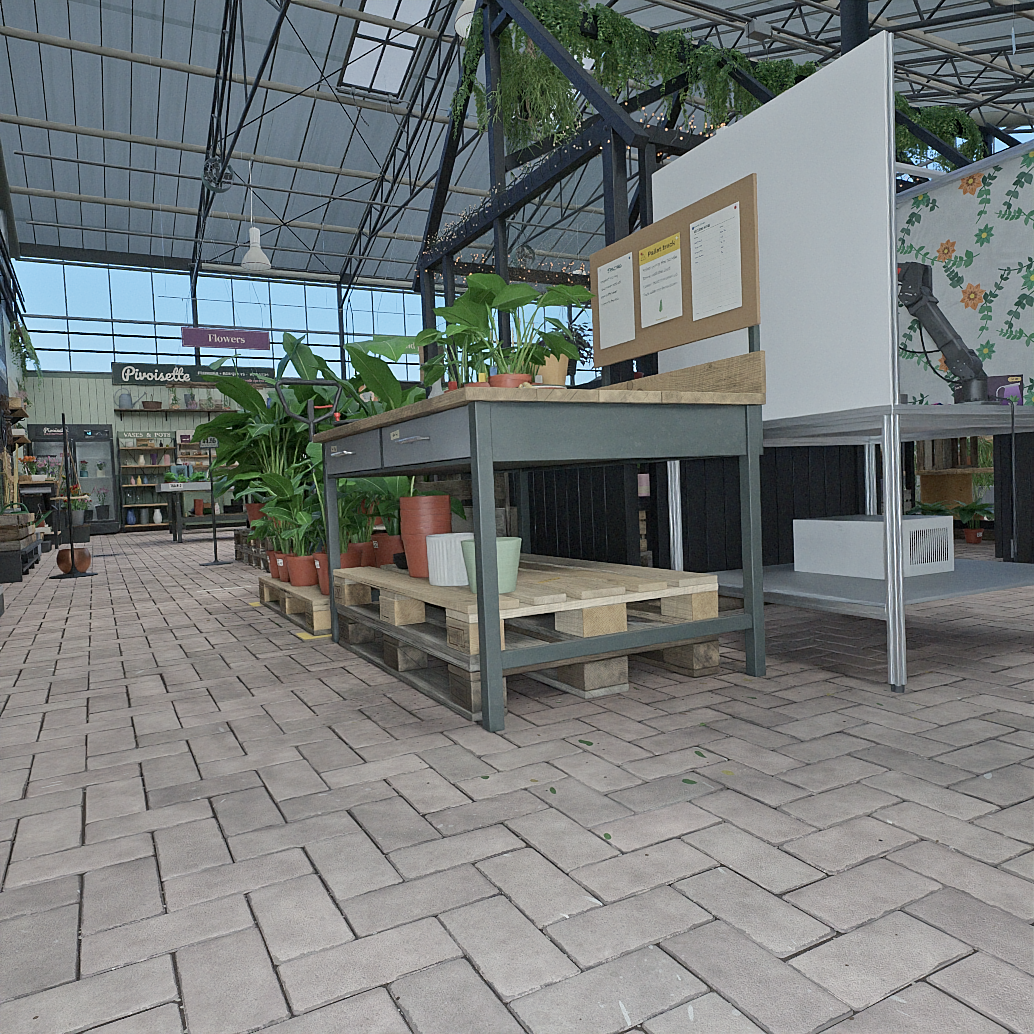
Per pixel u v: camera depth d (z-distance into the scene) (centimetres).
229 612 394.5
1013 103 1370.7
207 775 163.6
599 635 208.3
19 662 291.7
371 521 402.4
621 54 425.2
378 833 132.1
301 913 108.2
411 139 1280.8
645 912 104.6
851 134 202.6
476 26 401.4
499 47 396.4
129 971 96.9
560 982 90.8
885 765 153.0
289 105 1246.3
